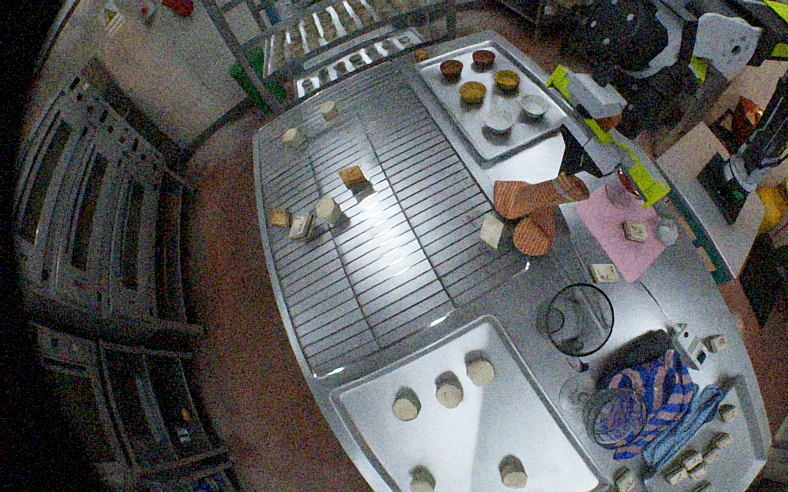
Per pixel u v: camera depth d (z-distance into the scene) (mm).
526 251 397
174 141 1317
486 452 288
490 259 413
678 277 395
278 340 1056
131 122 832
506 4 1994
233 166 1497
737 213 409
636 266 405
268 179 470
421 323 372
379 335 362
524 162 485
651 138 1607
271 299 1142
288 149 501
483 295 374
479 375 316
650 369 283
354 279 395
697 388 265
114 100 562
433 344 344
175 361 740
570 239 413
